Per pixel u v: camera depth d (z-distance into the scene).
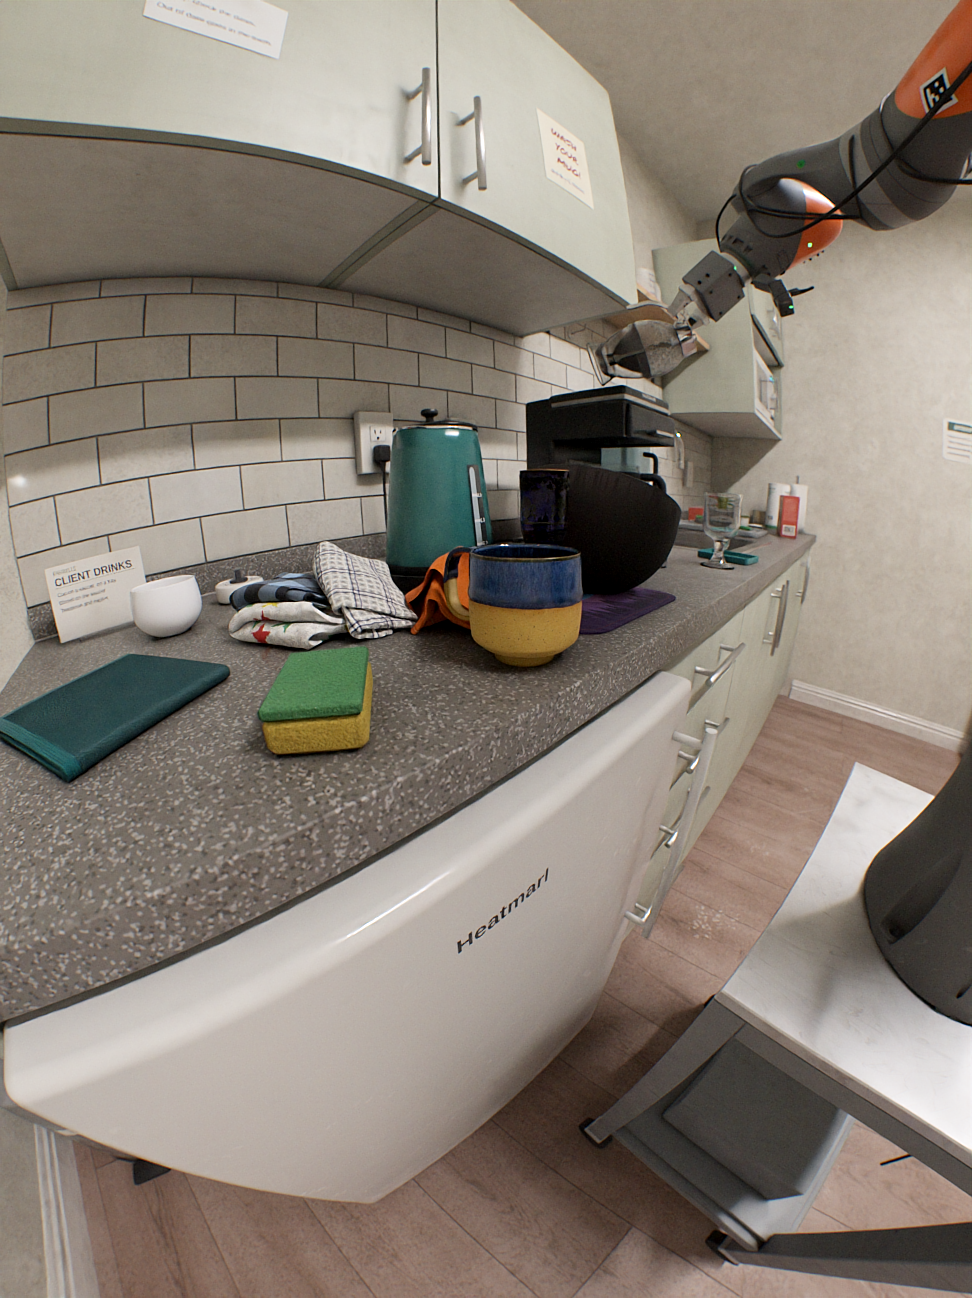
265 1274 0.198
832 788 1.332
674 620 0.419
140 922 0.120
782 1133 0.258
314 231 0.413
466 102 0.318
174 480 0.548
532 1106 0.559
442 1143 0.399
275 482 0.664
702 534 1.343
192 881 0.135
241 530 0.647
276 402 0.621
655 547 0.442
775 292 0.387
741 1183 0.245
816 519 1.731
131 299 0.397
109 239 0.274
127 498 0.505
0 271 0.214
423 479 0.515
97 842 0.142
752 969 0.238
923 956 0.167
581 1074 0.616
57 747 0.189
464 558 0.452
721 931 0.897
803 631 1.932
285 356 0.603
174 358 0.483
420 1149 0.348
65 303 0.328
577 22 0.424
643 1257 0.234
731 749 1.066
